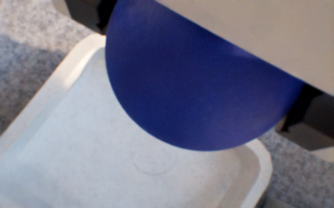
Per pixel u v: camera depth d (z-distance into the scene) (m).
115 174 0.234
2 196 0.196
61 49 0.232
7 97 0.225
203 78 0.068
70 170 0.228
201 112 0.072
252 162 0.235
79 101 0.231
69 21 0.234
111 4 0.087
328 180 0.267
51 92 0.203
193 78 0.068
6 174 0.210
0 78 0.225
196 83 0.068
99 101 0.233
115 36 0.078
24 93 0.227
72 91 0.227
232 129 0.075
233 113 0.072
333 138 0.077
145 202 0.237
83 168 0.230
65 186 0.227
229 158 0.250
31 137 0.219
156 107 0.075
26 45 0.228
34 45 0.229
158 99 0.073
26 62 0.228
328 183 0.267
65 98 0.226
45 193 0.223
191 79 0.068
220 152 0.249
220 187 0.247
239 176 0.244
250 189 0.226
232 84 0.068
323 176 0.267
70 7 0.087
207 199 0.246
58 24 0.233
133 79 0.075
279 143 0.261
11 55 0.226
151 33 0.070
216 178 0.248
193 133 0.077
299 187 0.263
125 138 0.236
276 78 0.071
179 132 0.079
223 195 0.244
